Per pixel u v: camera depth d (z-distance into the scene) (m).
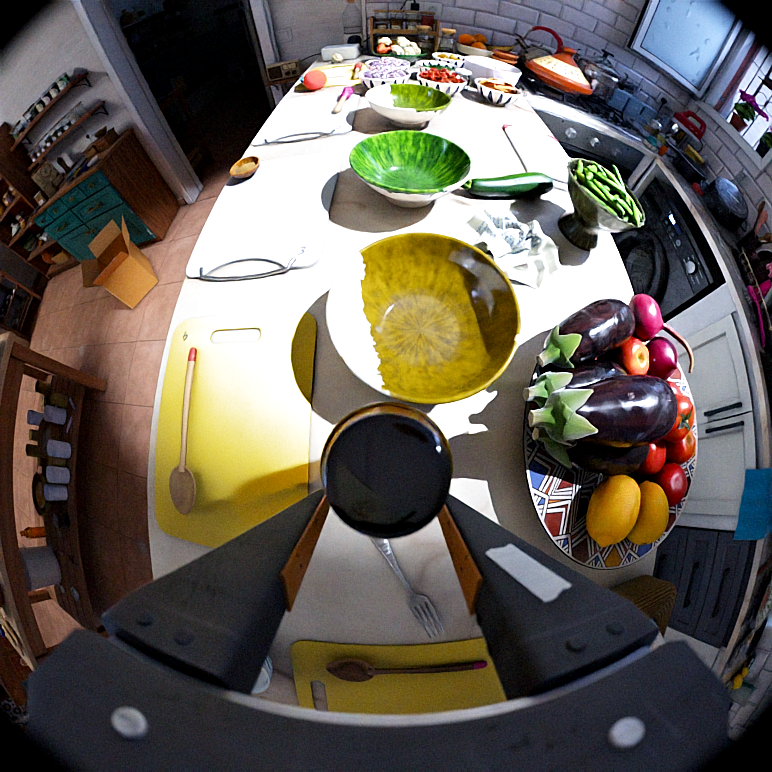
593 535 0.251
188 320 0.392
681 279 0.745
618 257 0.431
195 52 1.750
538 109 0.665
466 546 0.086
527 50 0.591
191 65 1.952
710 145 0.484
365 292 0.349
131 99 0.695
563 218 0.430
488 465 0.342
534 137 0.525
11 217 0.839
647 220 0.871
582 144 0.752
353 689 0.253
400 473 0.068
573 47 0.546
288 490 0.332
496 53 0.597
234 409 0.357
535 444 0.305
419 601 0.296
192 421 0.353
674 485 0.251
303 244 0.418
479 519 0.104
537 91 0.663
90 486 1.184
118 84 0.537
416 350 0.357
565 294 0.404
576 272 0.416
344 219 0.440
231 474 0.335
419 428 0.071
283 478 0.335
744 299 0.435
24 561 0.548
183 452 0.327
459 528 0.099
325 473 0.068
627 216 0.318
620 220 0.300
